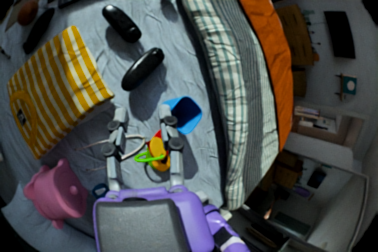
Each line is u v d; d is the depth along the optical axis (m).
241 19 0.313
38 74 0.102
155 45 0.261
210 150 0.420
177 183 0.076
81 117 0.186
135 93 0.263
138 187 0.306
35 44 0.080
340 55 0.568
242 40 0.301
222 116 0.341
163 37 0.265
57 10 0.086
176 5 0.255
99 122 0.230
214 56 0.277
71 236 0.124
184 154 0.366
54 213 0.083
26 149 0.109
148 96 0.280
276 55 0.460
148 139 0.300
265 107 0.466
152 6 0.226
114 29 0.200
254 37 0.355
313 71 1.235
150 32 0.246
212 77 0.314
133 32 0.196
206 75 0.352
